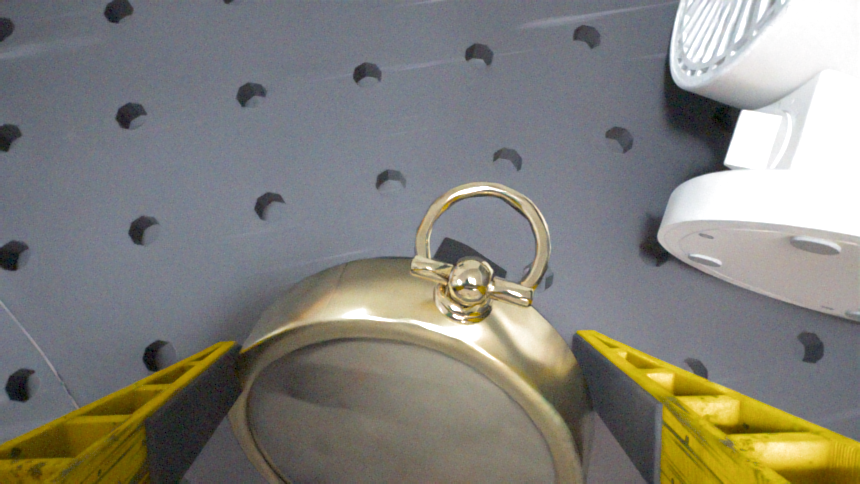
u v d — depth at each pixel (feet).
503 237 0.810
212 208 0.800
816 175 0.495
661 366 0.354
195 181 0.808
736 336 0.793
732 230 0.570
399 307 0.312
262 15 0.871
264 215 0.842
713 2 0.750
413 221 0.809
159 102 0.832
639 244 0.816
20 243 0.794
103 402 0.313
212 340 0.759
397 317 0.309
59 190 0.796
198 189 0.805
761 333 0.795
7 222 0.782
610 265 0.807
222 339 0.760
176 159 0.814
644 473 0.314
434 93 0.855
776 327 0.798
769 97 0.647
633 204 0.830
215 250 0.787
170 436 0.313
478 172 0.830
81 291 0.766
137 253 0.781
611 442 0.753
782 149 0.591
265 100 0.840
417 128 0.841
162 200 0.799
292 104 0.841
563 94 0.864
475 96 0.857
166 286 0.773
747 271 0.709
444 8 0.888
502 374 0.310
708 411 0.293
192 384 0.348
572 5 0.900
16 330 0.751
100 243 0.782
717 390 0.308
